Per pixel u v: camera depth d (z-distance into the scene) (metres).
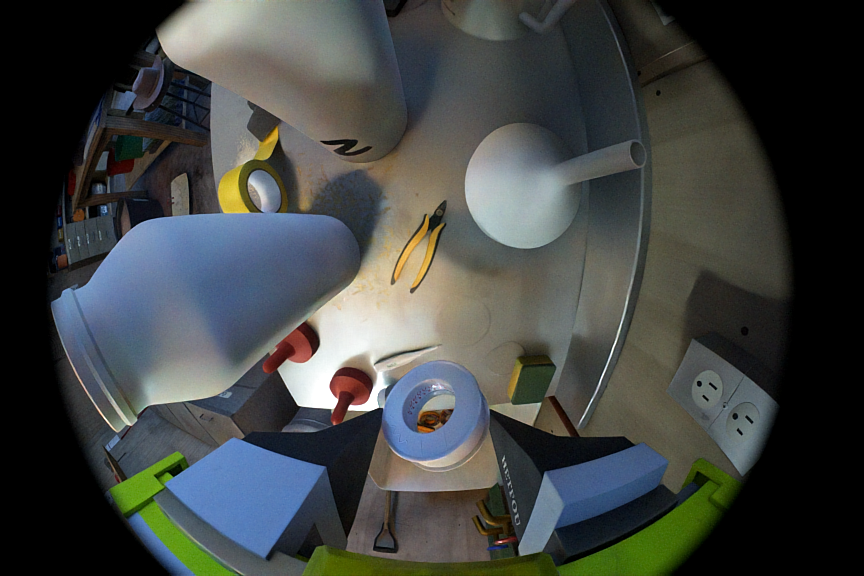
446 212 0.241
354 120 0.125
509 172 0.176
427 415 0.836
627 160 0.074
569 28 0.114
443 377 0.102
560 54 0.146
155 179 0.939
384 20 0.064
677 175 0.099
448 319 0.295
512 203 0.189
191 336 0.058
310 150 0.216
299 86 0.071
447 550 0.612
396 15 0.139
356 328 0.309
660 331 0.146
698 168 0.074
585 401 0.251
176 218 0.063
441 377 0.102
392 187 0.232
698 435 0.076
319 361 0.340
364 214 0.246
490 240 0.250
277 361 0.253
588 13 0.073
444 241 0.254
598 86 0.133
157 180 0.946
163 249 0.050
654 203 0.137
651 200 0.136
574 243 0.244
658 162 0.116
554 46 0.142
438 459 0.067
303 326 0.301
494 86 0.179
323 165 0.224
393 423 0.090
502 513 0.487
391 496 0.921
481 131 0.202
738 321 0.057
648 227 0.146
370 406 0.377
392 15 0.137
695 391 0.076
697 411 0.070
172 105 0.510
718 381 0.057
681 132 0.076
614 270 0.195
